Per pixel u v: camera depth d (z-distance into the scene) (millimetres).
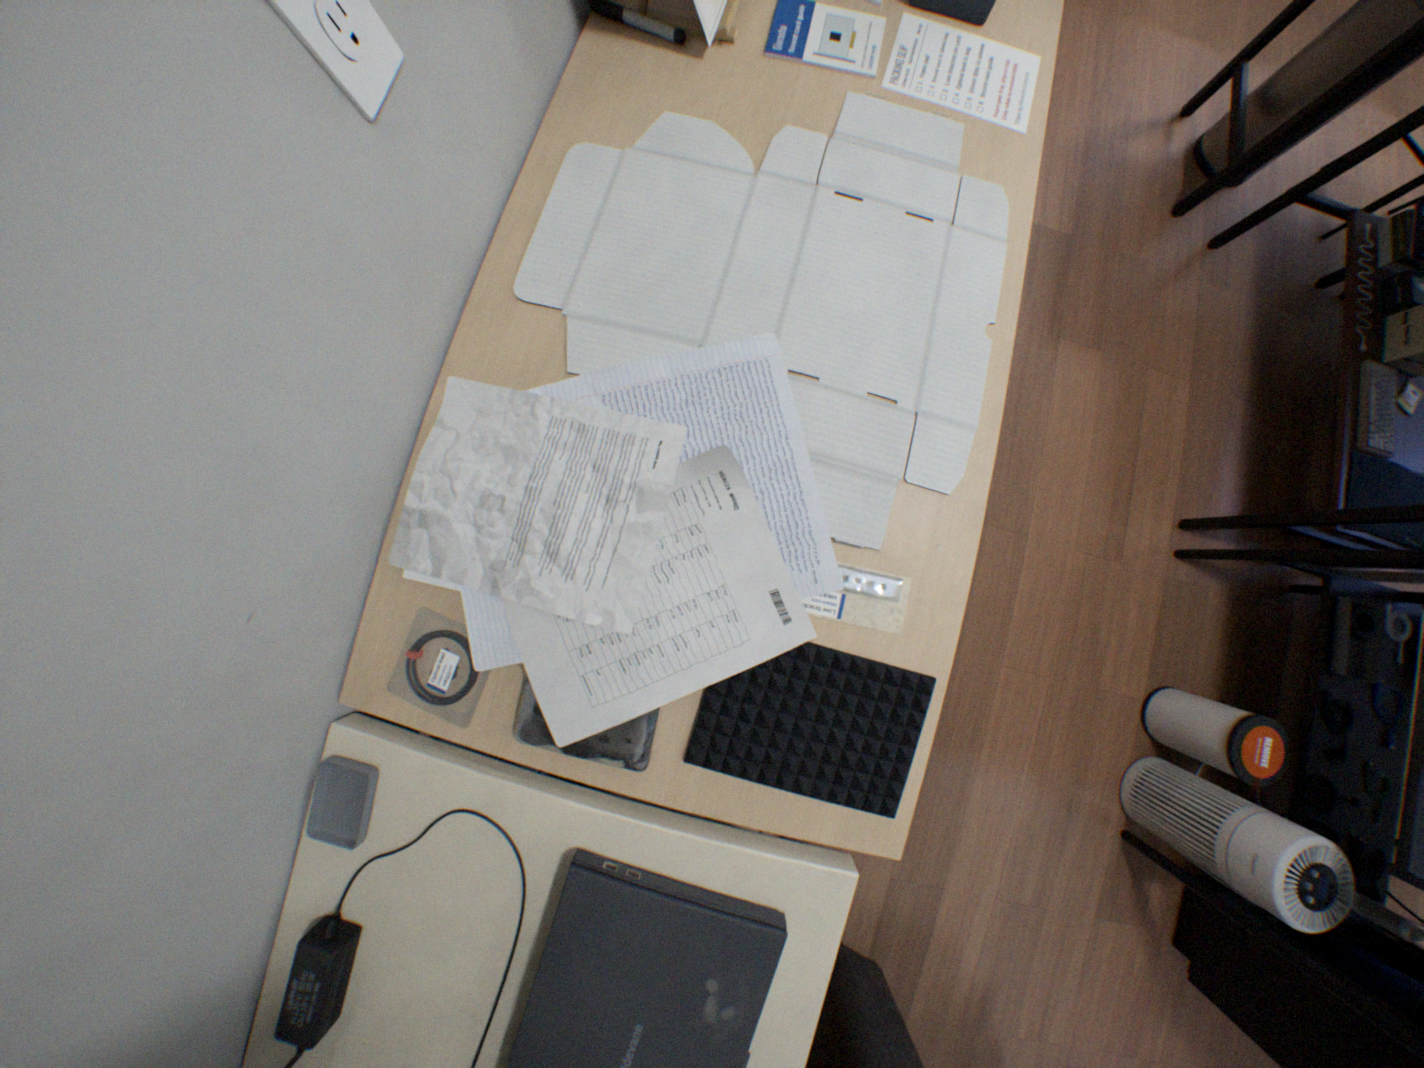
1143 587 1133
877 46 404
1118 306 1208
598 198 383
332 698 341
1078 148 1256
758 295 377
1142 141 1266
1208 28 1320
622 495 359
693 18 400
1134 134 1268
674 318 373
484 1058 317
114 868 209
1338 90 840
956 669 1102
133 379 177
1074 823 1072
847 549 362
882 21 408
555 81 401
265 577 263
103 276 159
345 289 266
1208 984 936
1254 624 1131
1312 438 1187
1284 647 1127
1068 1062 1014
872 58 403
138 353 176
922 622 358
